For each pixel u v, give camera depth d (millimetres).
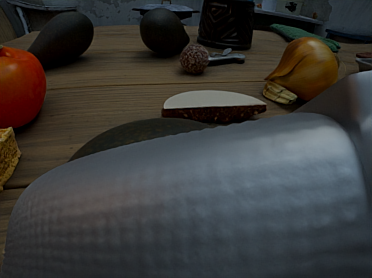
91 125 186
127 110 211
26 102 159
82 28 290
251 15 417
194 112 191
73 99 222
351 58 555
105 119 195
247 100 205
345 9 1812
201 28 450
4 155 127
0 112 146
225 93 222
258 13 1861
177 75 298
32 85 160
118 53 365
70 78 267
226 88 273
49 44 271
